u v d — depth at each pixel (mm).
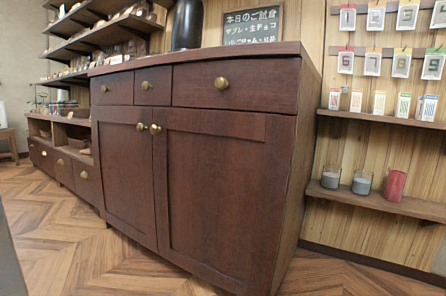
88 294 650
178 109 639
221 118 569
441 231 699
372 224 838
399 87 708
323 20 799
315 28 823
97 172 973
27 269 711
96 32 1206
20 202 1210
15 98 2120
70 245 890
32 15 2103
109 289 688
